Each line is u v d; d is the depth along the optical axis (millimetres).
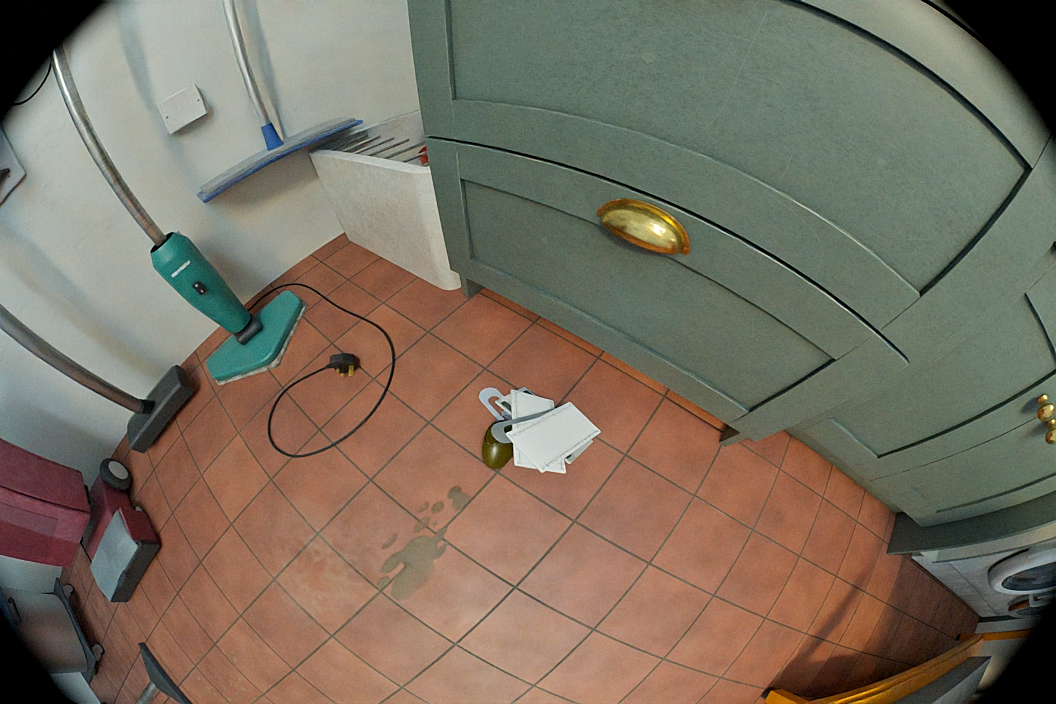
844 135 106
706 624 360
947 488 228
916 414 247
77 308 252
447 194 419
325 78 425
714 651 327
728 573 408
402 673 312
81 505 200
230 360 561
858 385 238
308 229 724
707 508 473
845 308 203
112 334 364
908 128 62
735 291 279
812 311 231
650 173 237
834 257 180
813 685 221
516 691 306
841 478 481
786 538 430
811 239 186
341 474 490
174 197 356
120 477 362
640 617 379
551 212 355
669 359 437
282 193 586
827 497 463
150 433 435
